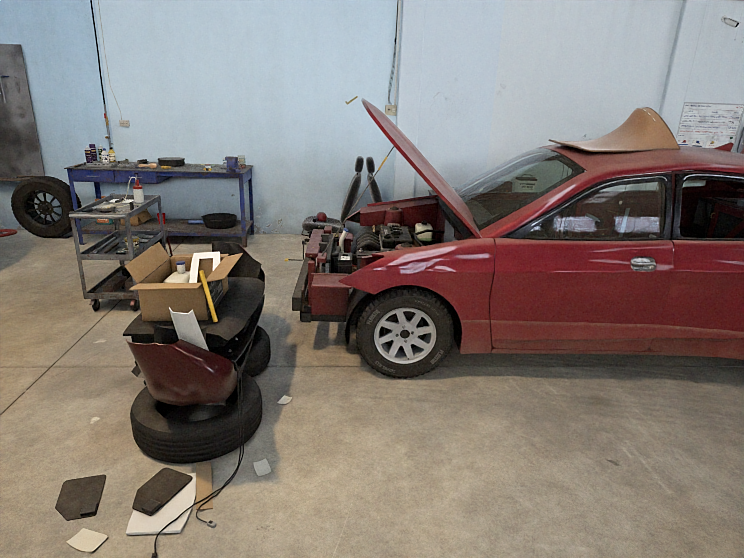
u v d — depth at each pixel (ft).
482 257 9.990
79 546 6.631
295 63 19.287
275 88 19.541
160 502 7.292
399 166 20.654
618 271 9.965
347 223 21.551
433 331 10.517
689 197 15.196
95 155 19.621
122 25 18.468
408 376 10.778
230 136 20.030
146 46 18.752
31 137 19.439
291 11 18.680
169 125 19.739
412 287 10.306
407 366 10.706
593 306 10.274
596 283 10.064
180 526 6.919
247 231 21.378
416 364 10.697
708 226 14.338
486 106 20.299
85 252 13.183
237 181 20.644
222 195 20.795
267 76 19.376
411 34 19.009
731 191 15.009
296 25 18.848
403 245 10.655
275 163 20.502
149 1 18.267
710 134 21.258
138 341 8.360
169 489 7.539
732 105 20.907
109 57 18.794
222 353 9.012
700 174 10.015
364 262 10.627
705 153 10.970
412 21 18.861
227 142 20.100
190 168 18.991
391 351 10.658
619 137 11.276
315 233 13.106
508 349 10.702
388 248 12.582
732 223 13.465
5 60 18.494
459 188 14.551
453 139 20.653
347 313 10.801
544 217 10.036
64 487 7.576
